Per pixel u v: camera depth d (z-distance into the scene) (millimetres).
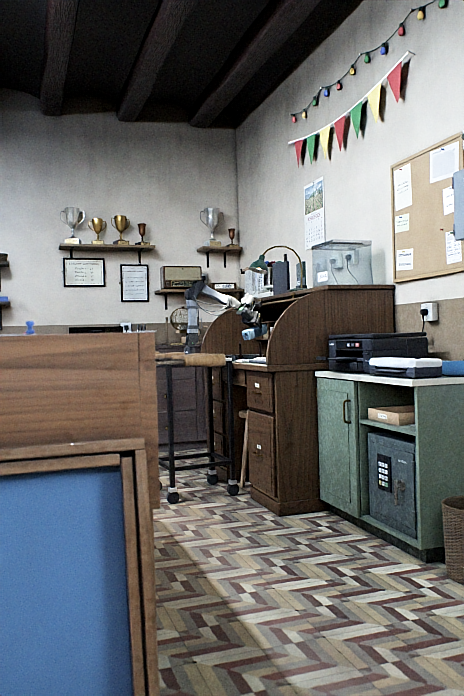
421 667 1710
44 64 4337
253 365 3328
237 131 5698
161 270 5395
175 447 5188
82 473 1426
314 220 4266
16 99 5146
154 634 1384
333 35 3947
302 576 2384
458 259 2871
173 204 5560
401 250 3296
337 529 2950
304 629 1951
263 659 1777
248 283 5039
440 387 2483
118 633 1397
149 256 5494
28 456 1361
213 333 4349
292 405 3200
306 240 4391
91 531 1413
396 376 2670
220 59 4626
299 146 4375
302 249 4476
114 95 5241
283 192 4762
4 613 1334
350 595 2198
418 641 1855
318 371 3224
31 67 4670
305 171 4390
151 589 1397
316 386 3243
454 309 2932
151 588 1397
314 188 4257
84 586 1390
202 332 5646
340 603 2134
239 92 5311
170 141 5551
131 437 1484
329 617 2030
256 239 5331
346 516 3083
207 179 5658
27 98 5173
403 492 2595
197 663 1765
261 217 5206
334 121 3886
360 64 3653
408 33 3203
